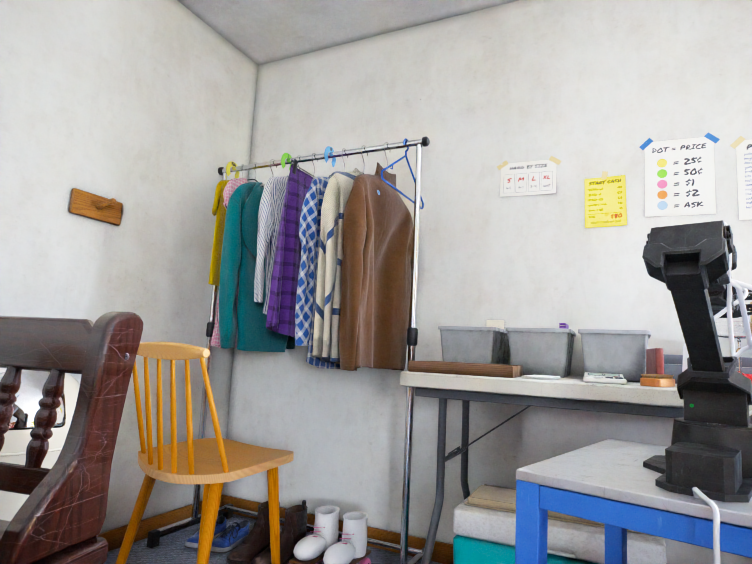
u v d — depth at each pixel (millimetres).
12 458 1009
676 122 1813
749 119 1715
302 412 2319
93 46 1882
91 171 1871
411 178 2246
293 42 2522
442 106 2230
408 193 2242
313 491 2238
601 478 756
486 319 2013
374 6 2228
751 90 1724
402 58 2355
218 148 2468
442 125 2217
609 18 1968
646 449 1028
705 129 1770
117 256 1963
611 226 1860
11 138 1622
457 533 1397
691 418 839
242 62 2633
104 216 1895
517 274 1985
